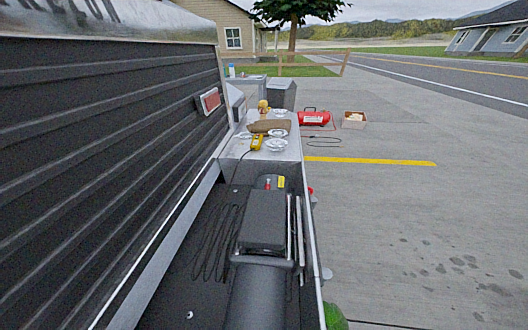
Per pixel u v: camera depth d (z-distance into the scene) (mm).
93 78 236
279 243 373
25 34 162
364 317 791
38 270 192
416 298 847
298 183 691
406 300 841
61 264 219
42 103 188
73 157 215
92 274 258
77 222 232
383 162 1840
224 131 804
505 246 1057
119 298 292
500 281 902
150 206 367
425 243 1082
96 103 237
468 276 924
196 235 615
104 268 276
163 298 460
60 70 195
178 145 437
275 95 2571
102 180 254
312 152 2039
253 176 777
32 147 184
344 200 1395
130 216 310
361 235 1134
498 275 926
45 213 196
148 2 297
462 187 1499
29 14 163
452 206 1325
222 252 562
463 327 758
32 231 184
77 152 220
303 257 406
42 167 190
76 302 240
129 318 333
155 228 386
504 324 764
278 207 454
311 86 5471
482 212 1274
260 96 2106
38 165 190
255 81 1971
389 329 756
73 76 208
